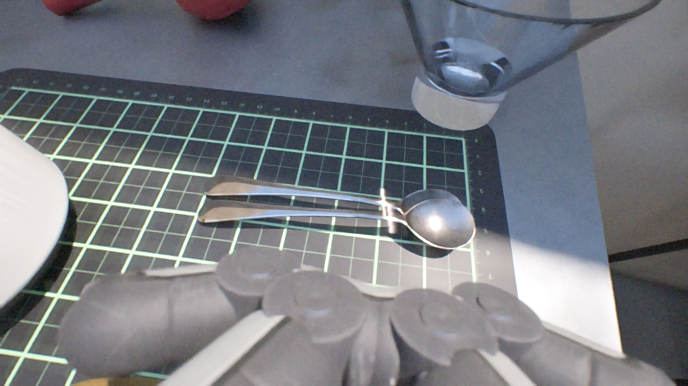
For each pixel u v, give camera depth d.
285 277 0.053
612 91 0.462
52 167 0.143
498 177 0.179
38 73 0.215
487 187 0.176
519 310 0.055
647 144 0.526
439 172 0.180
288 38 0.244
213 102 0.204
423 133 0.195
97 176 0.174
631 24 0.382
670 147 0.518
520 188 0.179
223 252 0.154
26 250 0.121
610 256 0.547
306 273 0.055
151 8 0.261
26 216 0.120
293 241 0.158
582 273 0.155
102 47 0.234
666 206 0.643
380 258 0.154
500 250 0.157
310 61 0.231
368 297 0.051
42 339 0.133
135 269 0.149
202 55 0.232
